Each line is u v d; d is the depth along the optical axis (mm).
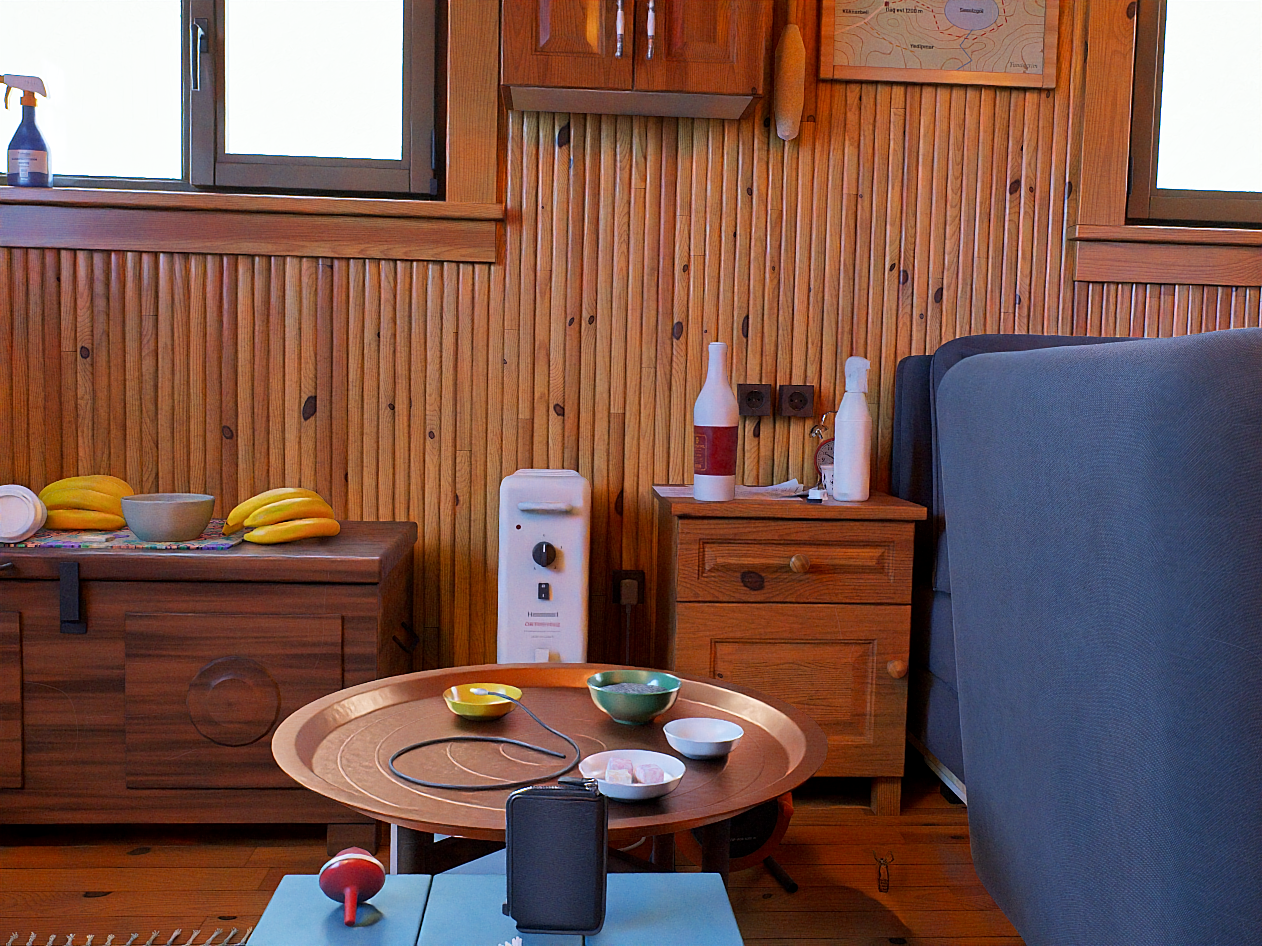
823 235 2433
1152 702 882
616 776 1163
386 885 967
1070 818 1092
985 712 1353
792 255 2431
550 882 881
